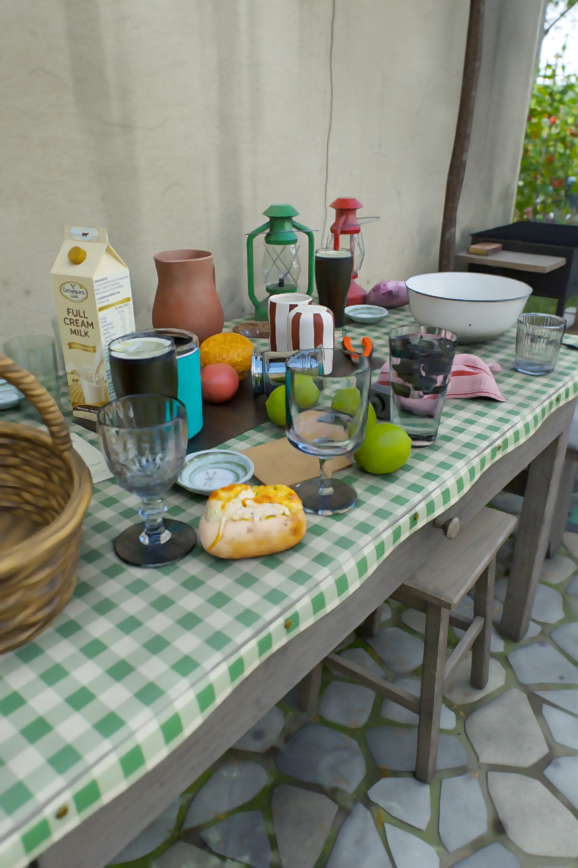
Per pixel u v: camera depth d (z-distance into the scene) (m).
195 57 1.200
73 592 0.589
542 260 1.935
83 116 1.065
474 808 1.185
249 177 1.390
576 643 1.563
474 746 1.303
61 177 1.065
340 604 0.711
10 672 0.503
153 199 1.216
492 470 0.986
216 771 1.252
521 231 2.211
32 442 0.652
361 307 1.429
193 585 0.599
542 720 1.367
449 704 1.403
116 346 0.729
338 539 0.666
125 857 1.104
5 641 0.515
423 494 0.749
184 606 0.573
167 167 1.220
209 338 1.059
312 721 1.362
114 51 1.075
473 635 1.291
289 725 1.352
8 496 0.680
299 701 1.369
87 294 0.836
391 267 1.940
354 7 1.494
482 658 1.384
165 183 1.227
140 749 0.459
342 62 1.516
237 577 0.609
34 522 0.668
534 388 1.049
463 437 0.884
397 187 1.843
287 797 1.204
